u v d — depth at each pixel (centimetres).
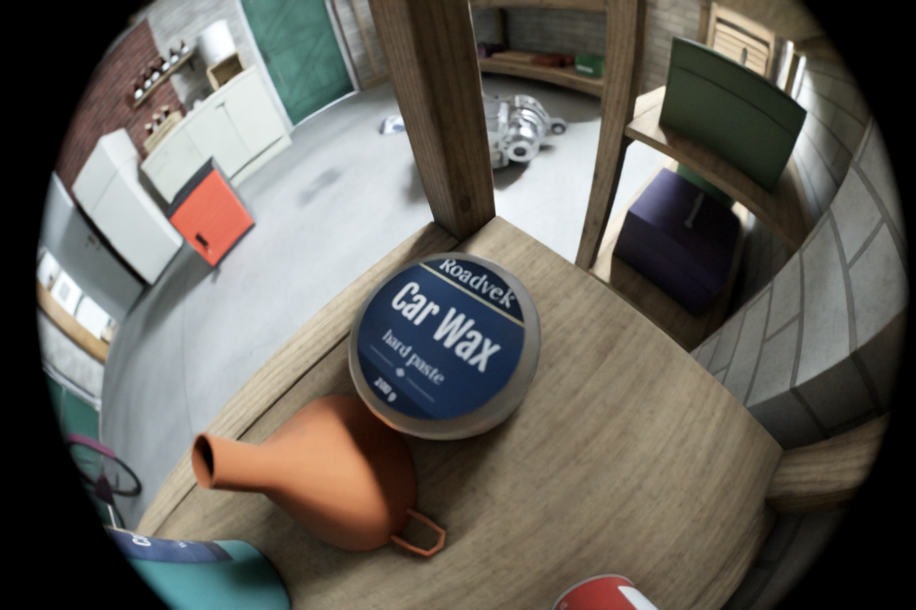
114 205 65.8
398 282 16.7
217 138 130.4
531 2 100.8
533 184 104.7
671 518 10.1
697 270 47.3
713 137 27.5
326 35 176.1
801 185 24.5
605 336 17.9
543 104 151.6
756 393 15.6
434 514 13.1
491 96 167.9
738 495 8.9
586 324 18.6
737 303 52.2
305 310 86.9
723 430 12.2
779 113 14.3
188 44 66.5
